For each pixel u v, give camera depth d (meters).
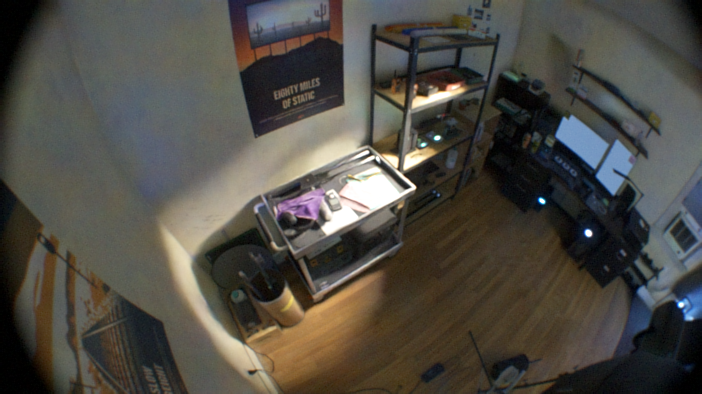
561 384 0.378
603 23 1.290
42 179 0.276
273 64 1.226
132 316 0.555
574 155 2.213
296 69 1.327
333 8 1.189
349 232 1.968
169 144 1.112
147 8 0.611
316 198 1.614
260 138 1.475
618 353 1.306
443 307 2.053
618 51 1.304
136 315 0.585
